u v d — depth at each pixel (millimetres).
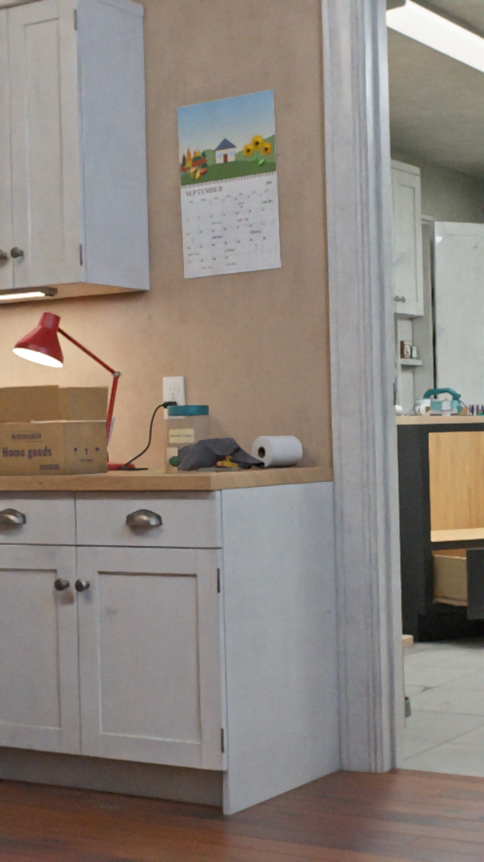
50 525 3636
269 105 3943
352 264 3807
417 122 7887
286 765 3613
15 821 3393
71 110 3912
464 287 8781
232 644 3425
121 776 3633
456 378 8745
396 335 8344
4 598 3725
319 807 3452
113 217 4019
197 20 4064
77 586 3555
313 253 3883
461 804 3448
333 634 3822
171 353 4119
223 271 4022
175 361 4112
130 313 4190
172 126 4110
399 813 3380
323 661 3775
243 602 3468
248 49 3980
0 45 4036
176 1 4099
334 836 3200
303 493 3710
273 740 3565
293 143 3911
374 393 3797
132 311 4186
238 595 3451
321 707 3761
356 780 3713
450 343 8729
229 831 3262
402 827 3260
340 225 3822
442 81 6979
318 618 3759
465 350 8778
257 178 3964
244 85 3988
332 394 3834
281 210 3932
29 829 3322
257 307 3973
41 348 3926
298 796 3563
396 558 3853
